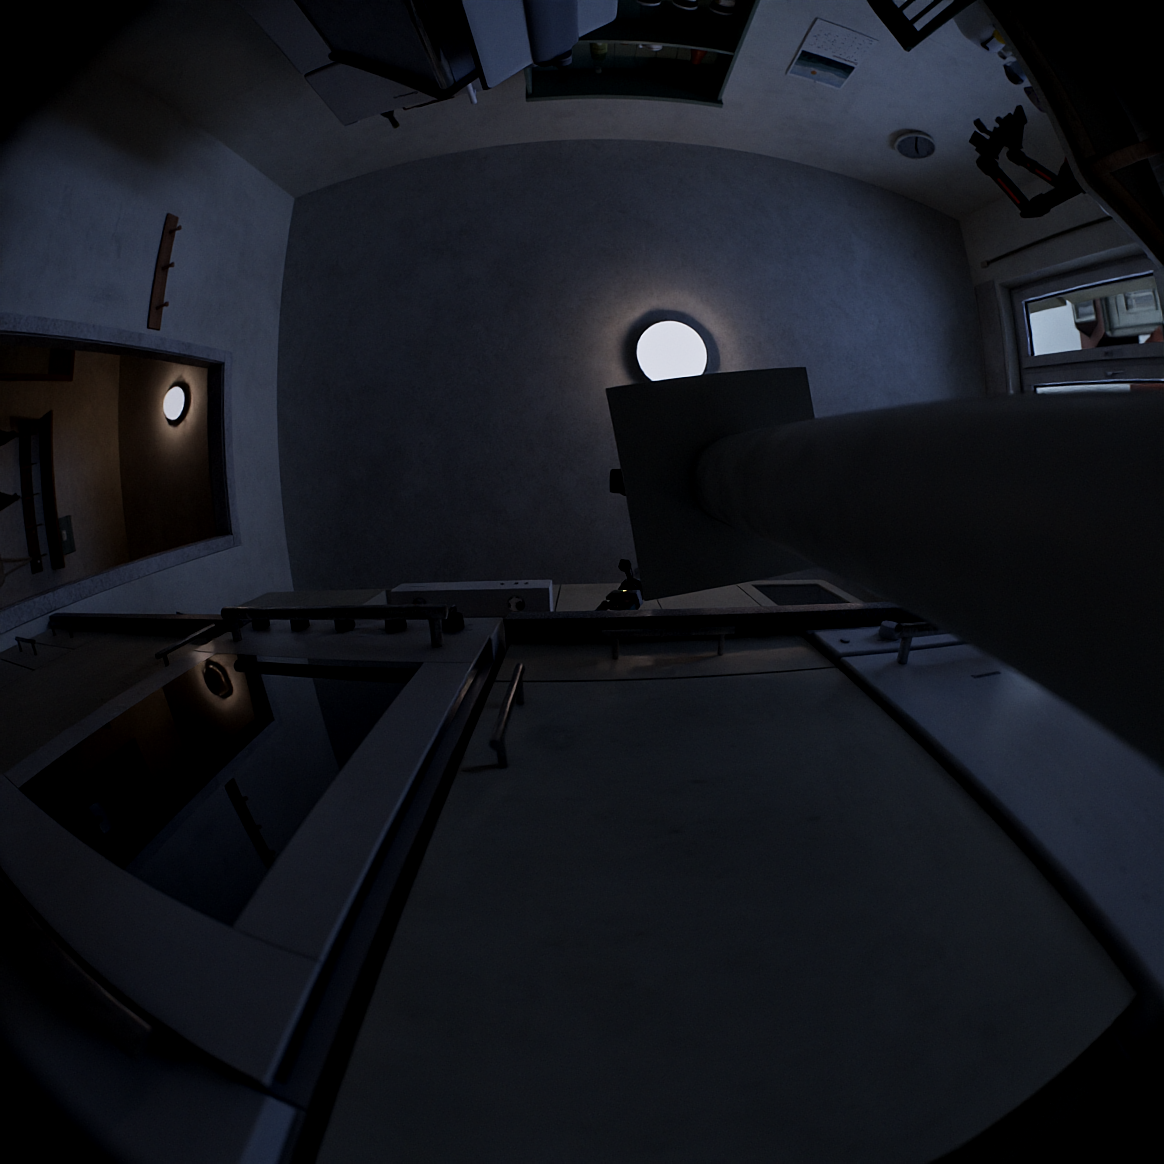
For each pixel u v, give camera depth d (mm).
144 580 1258
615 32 785
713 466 537
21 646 591
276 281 1845
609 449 2198
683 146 1673
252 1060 90
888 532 196
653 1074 134
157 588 1336
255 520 2038
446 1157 83
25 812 155
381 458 2218
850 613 712
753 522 431
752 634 725
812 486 279
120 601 1123
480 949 217
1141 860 109
